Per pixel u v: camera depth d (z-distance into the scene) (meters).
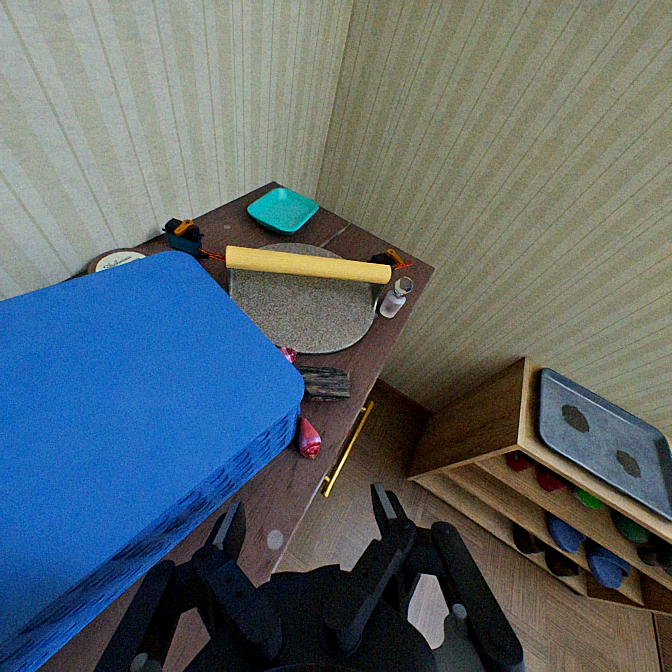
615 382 0.717
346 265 0.364
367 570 0.109
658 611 0.766
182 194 0.423
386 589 0.117
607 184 0.498
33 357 0.173
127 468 0.150
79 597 0.141
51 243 0.311
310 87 0.540
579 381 0.765
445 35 0.482
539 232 0.594
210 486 0.180
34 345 0.177
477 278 0.726
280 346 0.341
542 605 0.922
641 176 0.471
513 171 0.552
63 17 0.231
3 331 0.178
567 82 0.447
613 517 0.744
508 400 0.748
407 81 0.546
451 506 1.043
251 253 0.334
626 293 0.585
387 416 1.203
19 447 0.145
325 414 0.313
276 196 0.541
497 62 0.471
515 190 0.569
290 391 0.197
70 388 0.167
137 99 0.307
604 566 0.813
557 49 0.432
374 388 1.271
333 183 0.760
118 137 0.311
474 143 0.555
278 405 0.190
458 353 0.919
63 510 0.135
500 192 0.584
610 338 0.656
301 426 0.289
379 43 0.531
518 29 0.438
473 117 0.531
